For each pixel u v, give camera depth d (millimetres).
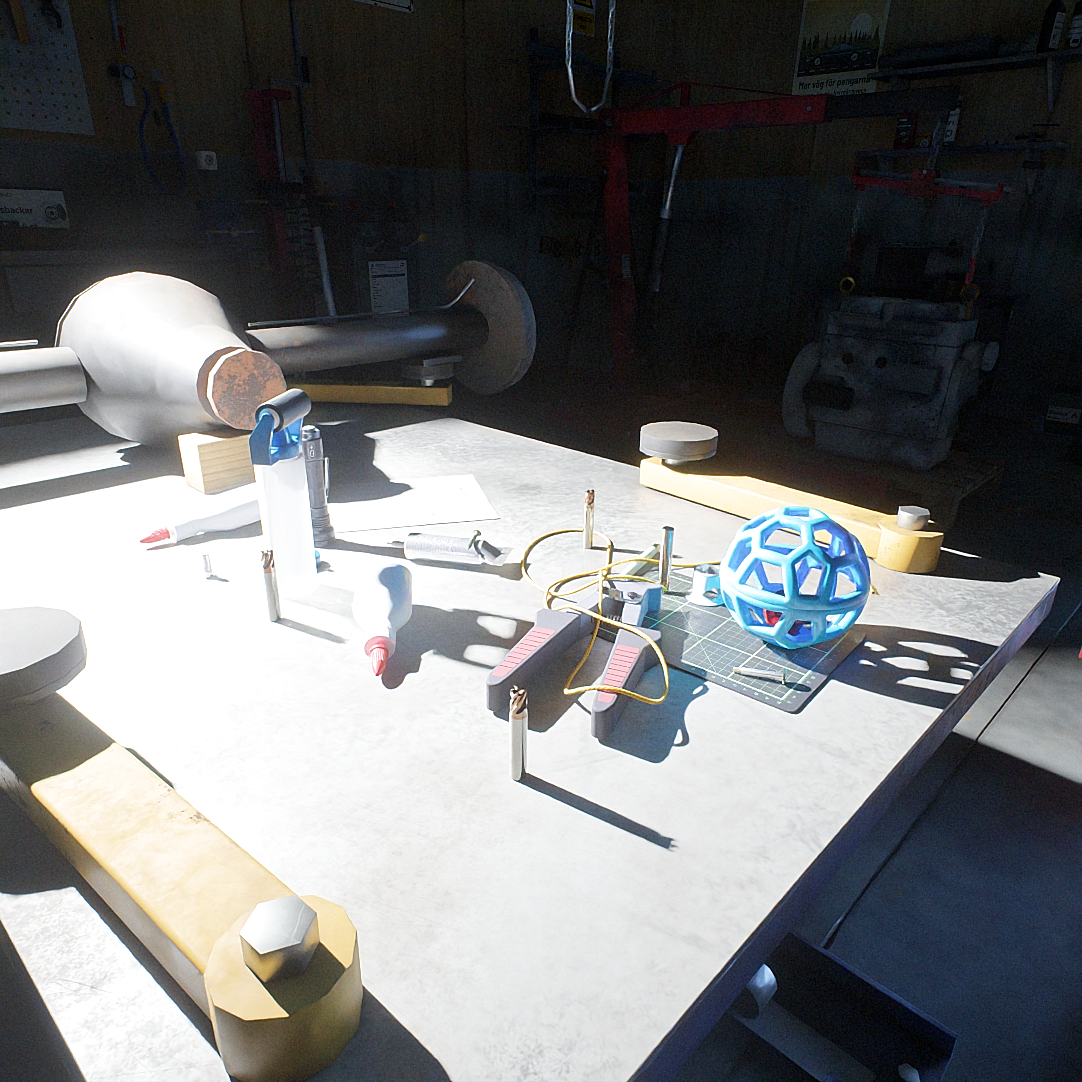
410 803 549
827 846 520
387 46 3783
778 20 4727
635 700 668
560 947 445
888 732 633
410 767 584
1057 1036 1125
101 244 2836
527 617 801
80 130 2992
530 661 672
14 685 537
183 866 441
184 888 427
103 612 801
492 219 4512
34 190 2828
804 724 640
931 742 661
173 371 1102
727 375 5177
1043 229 4124
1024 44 3986
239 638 756
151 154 3193
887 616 814
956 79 4209
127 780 506
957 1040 1115
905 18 4293
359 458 1301
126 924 447
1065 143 3893
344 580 875
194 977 394
